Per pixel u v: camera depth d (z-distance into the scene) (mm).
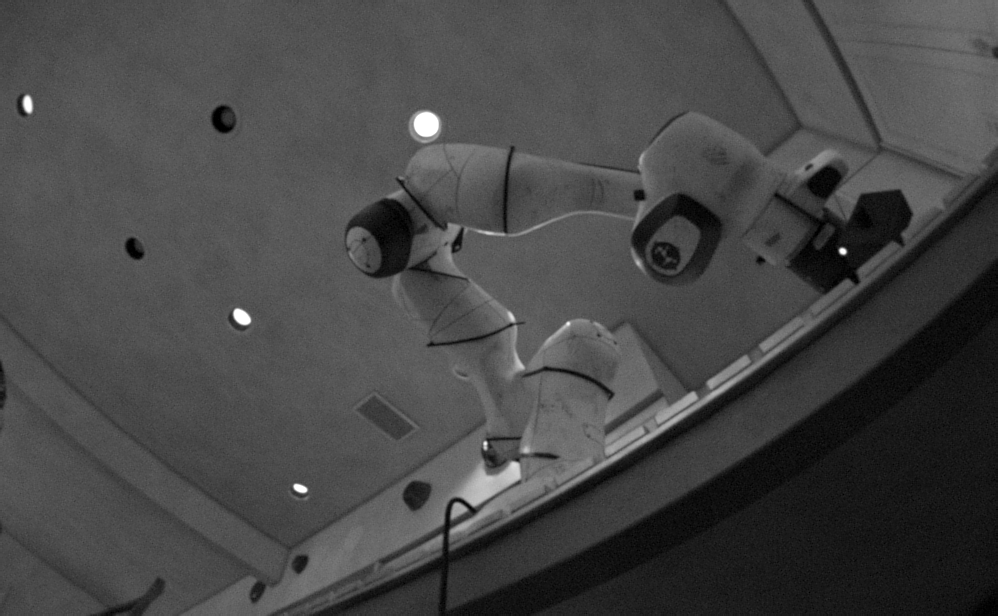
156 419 2805
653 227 498
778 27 1606
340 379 2652
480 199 602
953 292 235
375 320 2493
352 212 2243
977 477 391
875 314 273
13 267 2310
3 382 532
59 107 1930
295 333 2522
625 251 2346
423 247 712
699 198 469
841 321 292
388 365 2613
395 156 2134
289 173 2153
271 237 2287
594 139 2112
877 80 1301
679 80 1992
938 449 360
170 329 2507
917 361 251
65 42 1789
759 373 309
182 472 3017
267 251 2318
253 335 2526
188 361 2602
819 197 414
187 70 1917
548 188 615
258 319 2484
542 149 2131
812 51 1513
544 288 2427
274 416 2773
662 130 469
